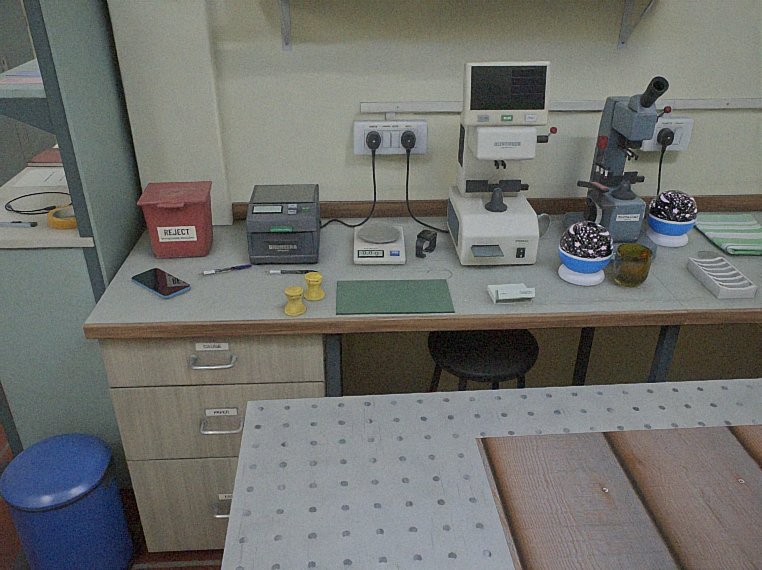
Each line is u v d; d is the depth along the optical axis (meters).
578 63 1.714
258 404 1.238
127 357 1.431
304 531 0.979
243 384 1.486
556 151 1.827
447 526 0.993
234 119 1.735
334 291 1.495
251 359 1.452
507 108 1.485
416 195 1.867
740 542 0.967
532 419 1.205
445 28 1.654
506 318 1.406
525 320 1.411
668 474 1.085
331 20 1.630
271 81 1.693
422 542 0.963
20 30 3.824
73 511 1.544
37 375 1.690
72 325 1.625
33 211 1.632
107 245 1.571
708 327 2.145
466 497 1.039
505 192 1.679
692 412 1.226
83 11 1.461
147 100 1.656
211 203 1.797
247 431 1.172
